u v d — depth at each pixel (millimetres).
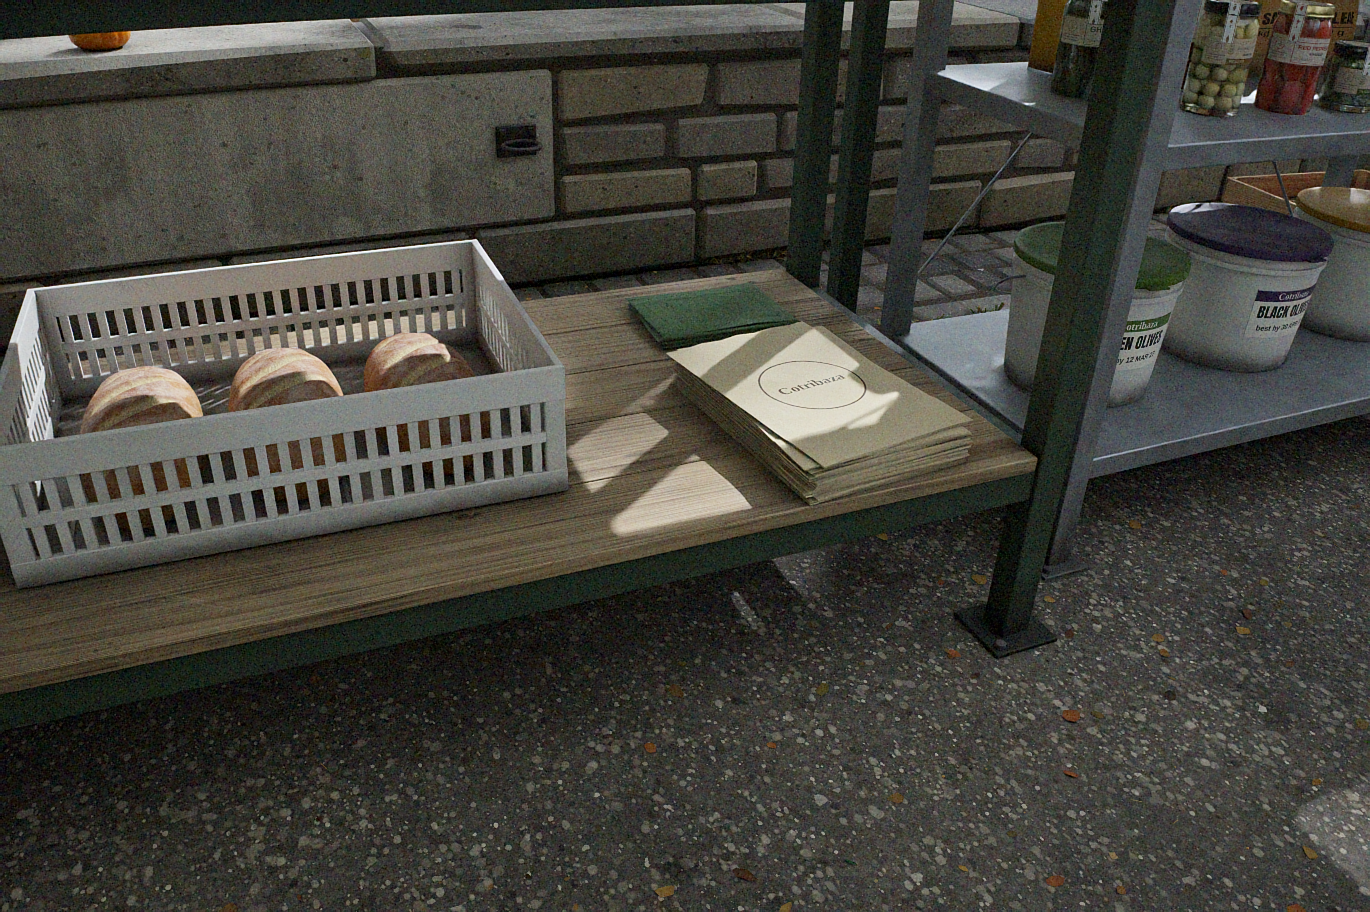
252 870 995
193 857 1004
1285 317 1576
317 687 1211
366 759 1120
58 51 1825
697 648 1289
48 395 1153
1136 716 1205
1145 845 1047
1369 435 1801
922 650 1296
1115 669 1273
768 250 2471
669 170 2287
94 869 986
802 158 1558
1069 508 1401
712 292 1523
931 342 1681
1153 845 1048
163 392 1088
